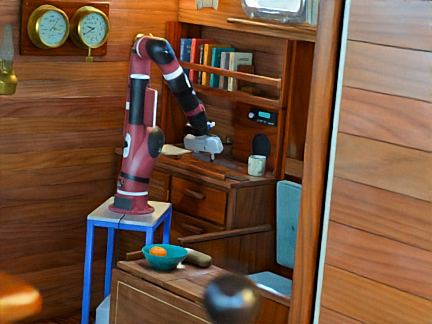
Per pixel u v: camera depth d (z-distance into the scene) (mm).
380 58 1962
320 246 2107
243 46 5557
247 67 5418
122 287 3999
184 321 3741
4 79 4866
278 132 5070
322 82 2056
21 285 606
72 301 5571
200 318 3674
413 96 1912
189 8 5605
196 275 3962
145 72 4858
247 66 5416
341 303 2076
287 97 5055
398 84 1936
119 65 5479
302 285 2134
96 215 4634
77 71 5311
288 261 5101
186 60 5667
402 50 1924
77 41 5241
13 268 5283
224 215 4968
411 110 1918
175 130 5797
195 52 5582
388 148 1963
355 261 2042
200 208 5087
